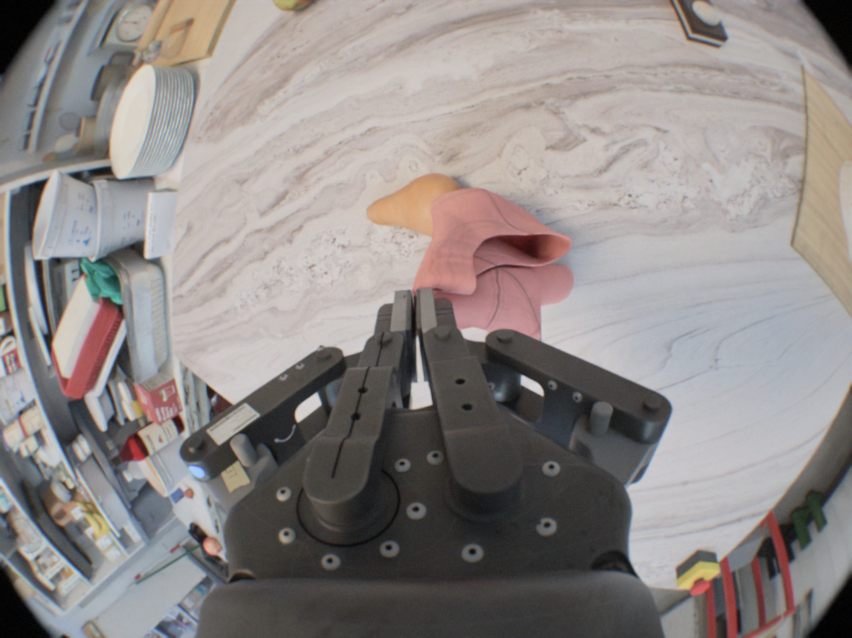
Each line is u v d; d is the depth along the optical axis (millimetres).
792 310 264
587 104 302
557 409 89
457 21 310
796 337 268
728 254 291
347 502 52
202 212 527
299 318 512
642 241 329
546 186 349
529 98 322
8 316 371
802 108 160
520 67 311
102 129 564
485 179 368
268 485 64
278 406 87
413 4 314
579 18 262
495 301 185
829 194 179
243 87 426
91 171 701
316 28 360
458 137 362
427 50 335
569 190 342
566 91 305
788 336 275
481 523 54
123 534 1064
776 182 232
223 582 1733
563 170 337
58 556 453
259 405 86
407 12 321
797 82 143
